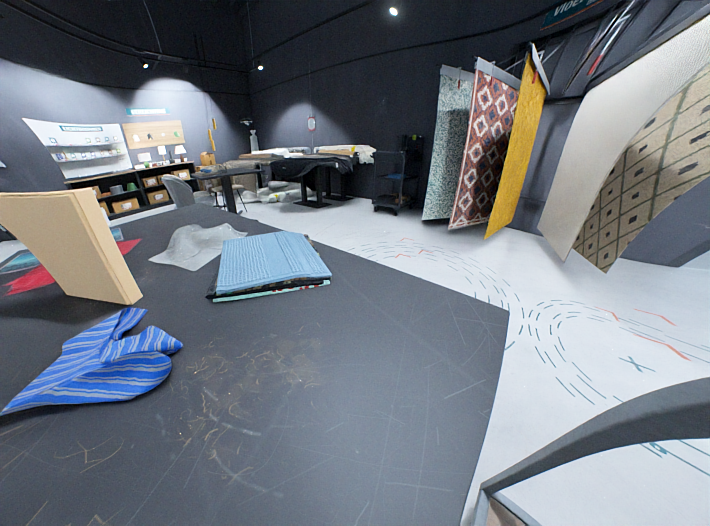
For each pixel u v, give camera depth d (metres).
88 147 3.343
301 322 0.300
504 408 0.820
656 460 0.632
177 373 0.224
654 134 1.325
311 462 0.156
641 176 1.333
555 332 1.172
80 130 3.182
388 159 3.018
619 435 0.237
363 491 0.137
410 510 0.124
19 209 0.245
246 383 0.218
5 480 0.138
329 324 0.296
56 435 0.157
